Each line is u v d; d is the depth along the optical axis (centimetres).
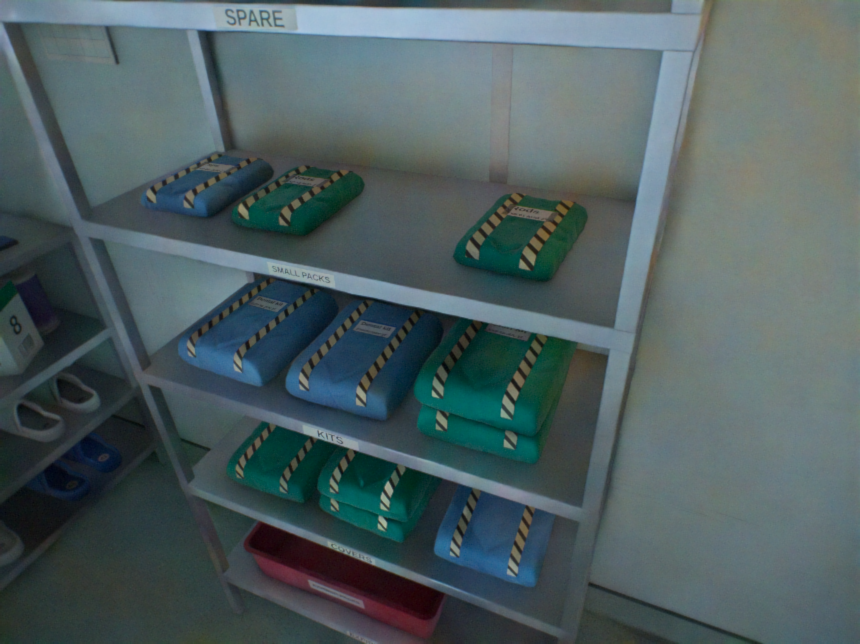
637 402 118.8
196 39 110.0
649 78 86.7
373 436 97.9
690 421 116.2
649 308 106.6
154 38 118.3
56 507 181.5
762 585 132.0
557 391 98.6
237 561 155.4
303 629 160.2
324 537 120.3
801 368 101.2
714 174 90.1
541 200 88.4
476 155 104.1
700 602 143.3
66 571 176.7
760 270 95.1
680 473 124.2
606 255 80.8
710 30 80.5
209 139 126.7
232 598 159.2
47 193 159.9
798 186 86.5
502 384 88.4
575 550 90.4
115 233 93.6
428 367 92.5
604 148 94.6
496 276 77.0
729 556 131.3
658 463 125.1
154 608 166.3
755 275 95.9
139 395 193.2
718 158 88.7
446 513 117.6
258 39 109.0
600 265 78.6
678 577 141.6
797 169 85.3
